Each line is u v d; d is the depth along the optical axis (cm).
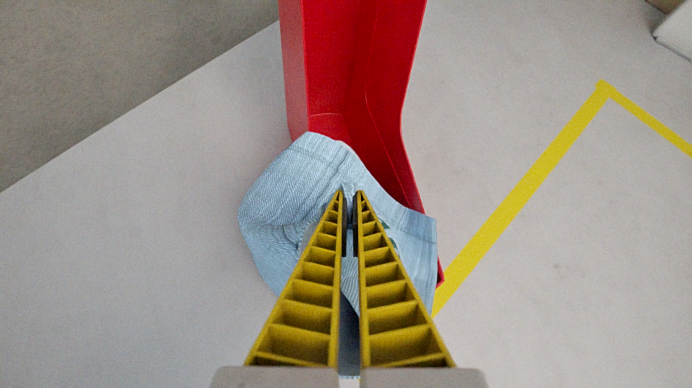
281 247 23.9
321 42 37.3
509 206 45.9
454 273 41.7
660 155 52.1
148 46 80.8
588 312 41.6
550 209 46.4
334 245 14.3
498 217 45.1
